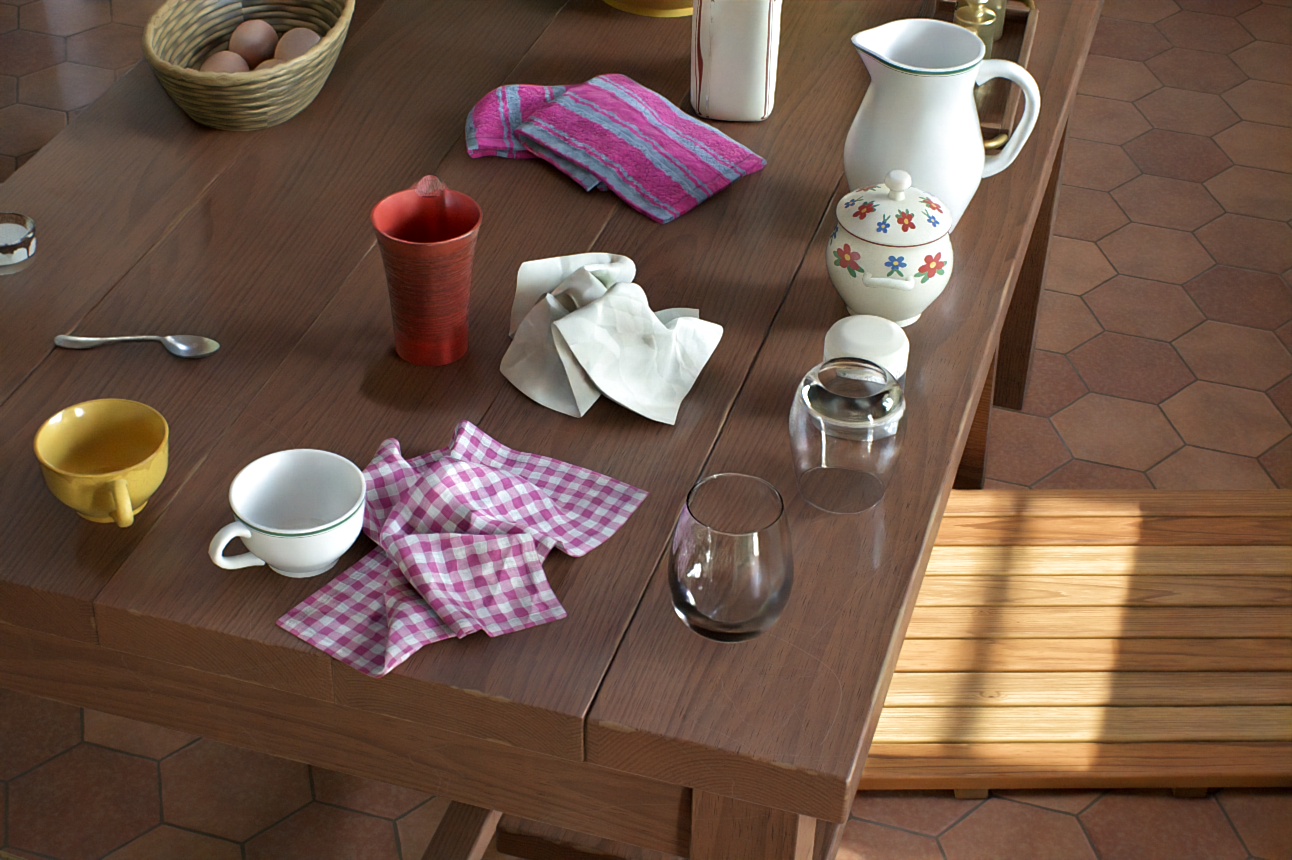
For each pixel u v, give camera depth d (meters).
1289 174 3.449
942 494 1.523
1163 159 3.478
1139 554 2.602
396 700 1.368
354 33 2.079
